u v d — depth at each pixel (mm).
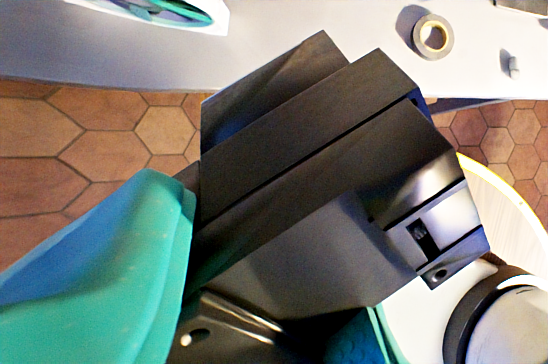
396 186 65
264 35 382
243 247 67
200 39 361
